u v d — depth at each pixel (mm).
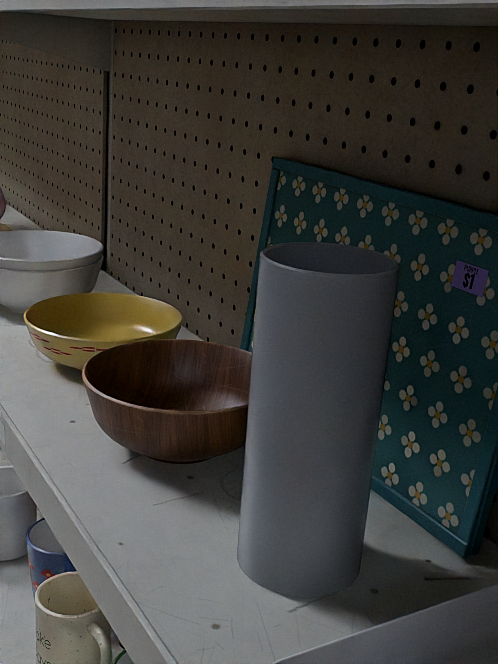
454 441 536
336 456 451
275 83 724
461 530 526
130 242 1046
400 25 581
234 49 778
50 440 643
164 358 698
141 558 504
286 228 700
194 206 883
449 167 554
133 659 464
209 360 699
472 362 523
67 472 597
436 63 555
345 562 481
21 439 639
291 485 458
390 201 585
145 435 577
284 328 434
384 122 606
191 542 524
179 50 875
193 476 605
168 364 699
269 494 466
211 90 824
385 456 592
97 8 410
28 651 909
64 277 888
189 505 566
